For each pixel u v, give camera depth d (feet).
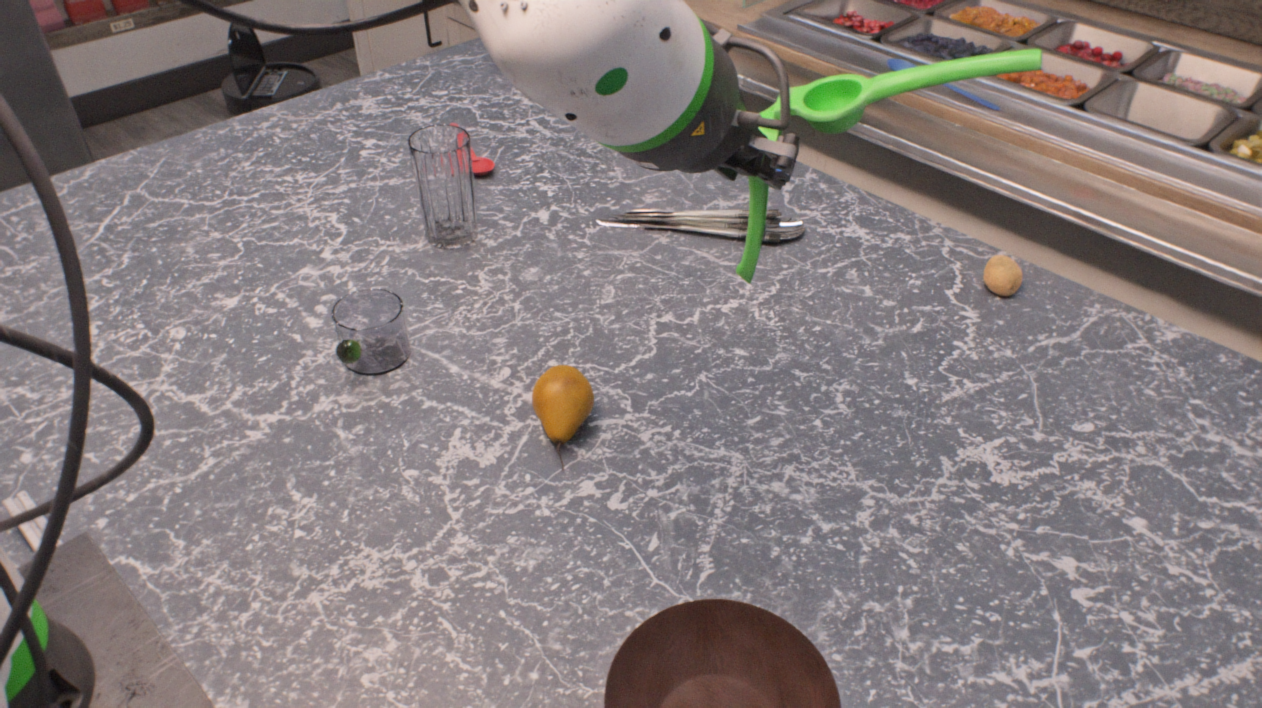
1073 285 3.999
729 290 3.936
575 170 4.687
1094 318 3.826
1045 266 4.709
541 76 1.690
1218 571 2.875
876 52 5.117
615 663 2.421
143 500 3.021
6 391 3.399
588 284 3.954
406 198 4.457
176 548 2.878
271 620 2.690
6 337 1.292
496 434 3.269
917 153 4.471
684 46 1.857
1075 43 5.396
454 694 2.523
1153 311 4.423
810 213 4.411
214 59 11.306
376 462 3.160
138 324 3.702
